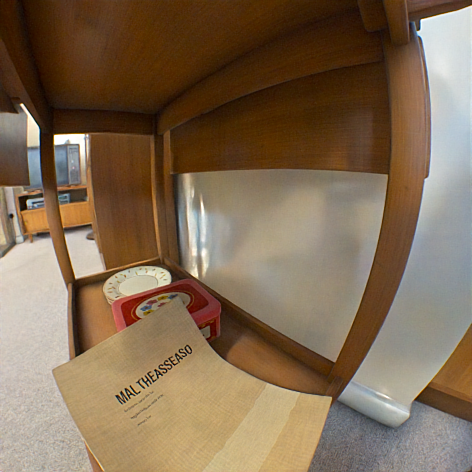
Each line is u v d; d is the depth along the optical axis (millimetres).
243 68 220
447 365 195
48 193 319
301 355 244
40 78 169
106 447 100
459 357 179
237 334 311
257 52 196
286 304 410
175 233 721
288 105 248
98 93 280
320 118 219
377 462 157
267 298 452
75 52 147
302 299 375
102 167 486
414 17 59
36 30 85
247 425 152
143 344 204
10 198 1141
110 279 413
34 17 69
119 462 91
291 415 153
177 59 219
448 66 108
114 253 568
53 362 352
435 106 143
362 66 156
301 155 255
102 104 335
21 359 316
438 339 177
